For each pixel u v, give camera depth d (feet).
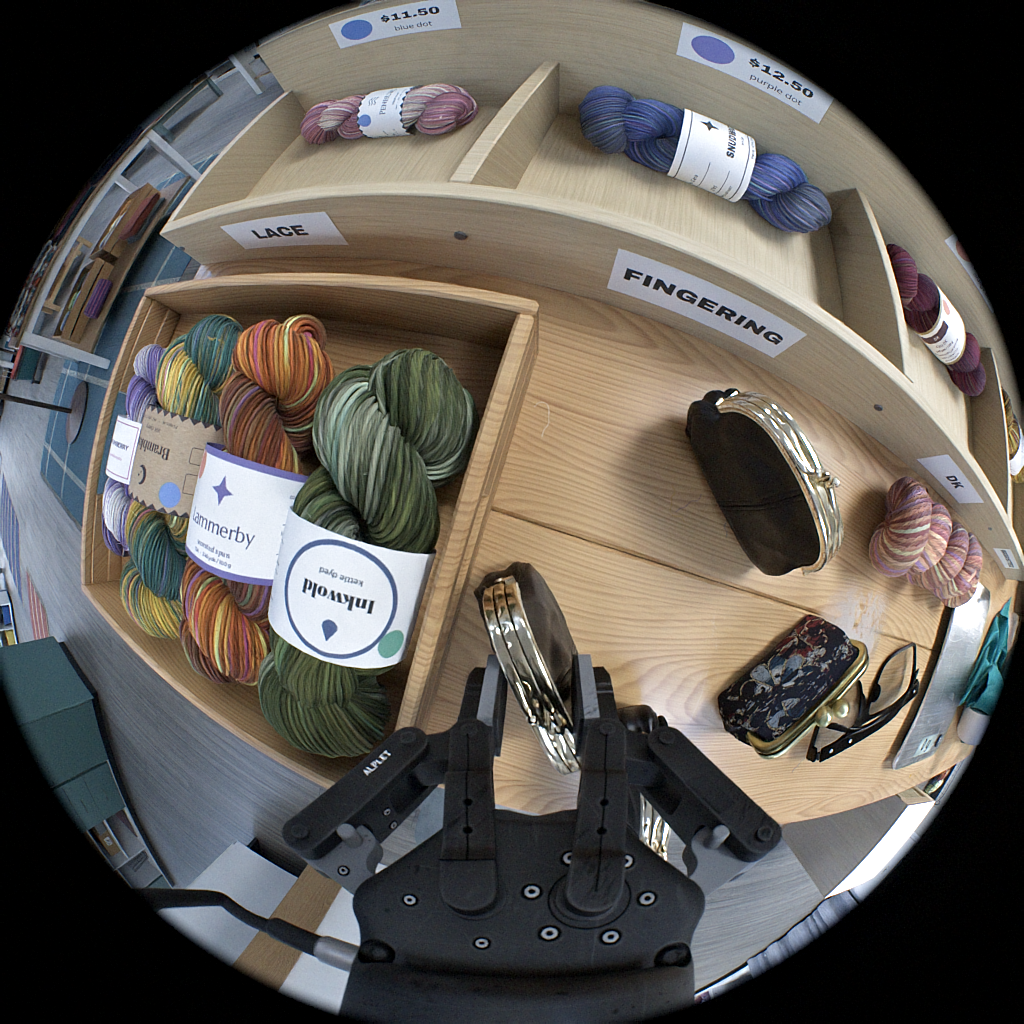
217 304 0.695
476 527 0.643
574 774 0.707
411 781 0.349
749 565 0.685
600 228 0.484
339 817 0.249
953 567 0.448
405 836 3.006
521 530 0.721
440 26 0.350
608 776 0.281
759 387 0.685
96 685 3.492
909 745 0.549
